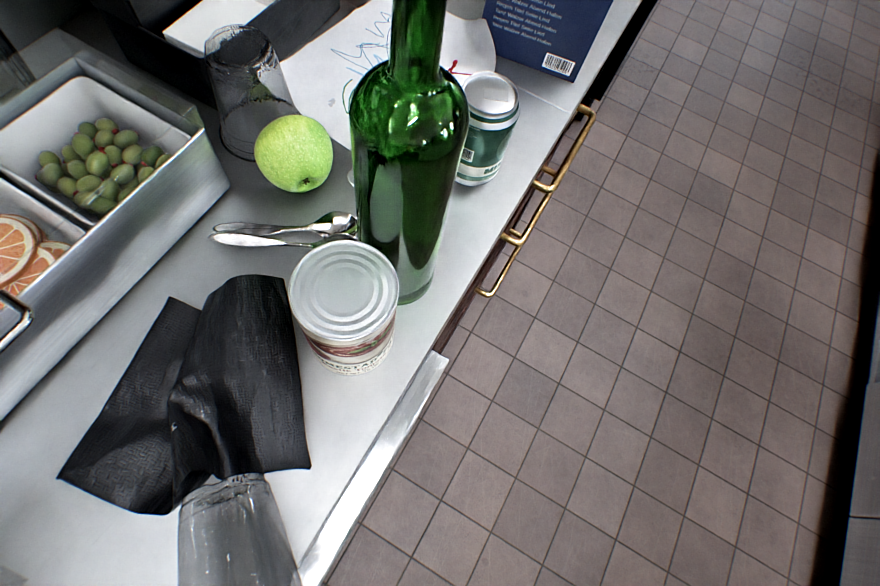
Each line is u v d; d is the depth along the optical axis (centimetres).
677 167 177.8
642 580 117.7
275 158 44.3
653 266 157.7
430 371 50.8
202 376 37.3
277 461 37.1
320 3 58.4
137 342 41.8
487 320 143.1
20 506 35.7
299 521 37.3
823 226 173.2
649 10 136.5
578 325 145.6
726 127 190.0
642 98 191.8
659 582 117.9
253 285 40.0
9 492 36.0
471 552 116.4
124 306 43.0
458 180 51.5
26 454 37.2
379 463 46.4
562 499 123.8
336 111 55.4
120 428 38.1
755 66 208.6
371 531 116.0
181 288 44.3
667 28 213.3
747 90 201.1
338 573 111.6
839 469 135.0
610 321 147.4
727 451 133.8
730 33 216.9
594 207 165.6
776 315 154.8
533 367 138.4
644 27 211.8
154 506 35.1
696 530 124.0
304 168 44.9
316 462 39.2
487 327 142.2
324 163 46.2
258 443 36.9
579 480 126.3
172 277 44.7
